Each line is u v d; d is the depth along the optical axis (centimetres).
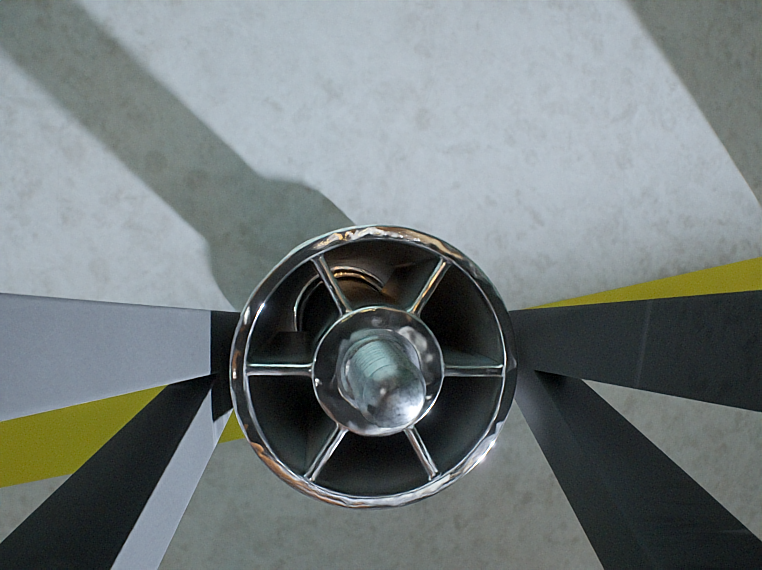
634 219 18.8
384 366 7.2
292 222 17.2
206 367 7.9
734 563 5.5
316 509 18.1
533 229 18.3
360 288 11.3
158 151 16.4
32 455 16.6
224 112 16.6
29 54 15.6
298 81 16.8
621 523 6.1
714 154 19.1
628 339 5.9
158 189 16.5
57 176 16.1
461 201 17.9
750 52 19.0
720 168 19.2
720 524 5.9
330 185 17.2
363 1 16.9
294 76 16.8
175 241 16.7
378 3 17.0
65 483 6.4
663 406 19.6
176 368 6.9
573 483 7.3
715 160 19.1
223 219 16.9
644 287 19.1
